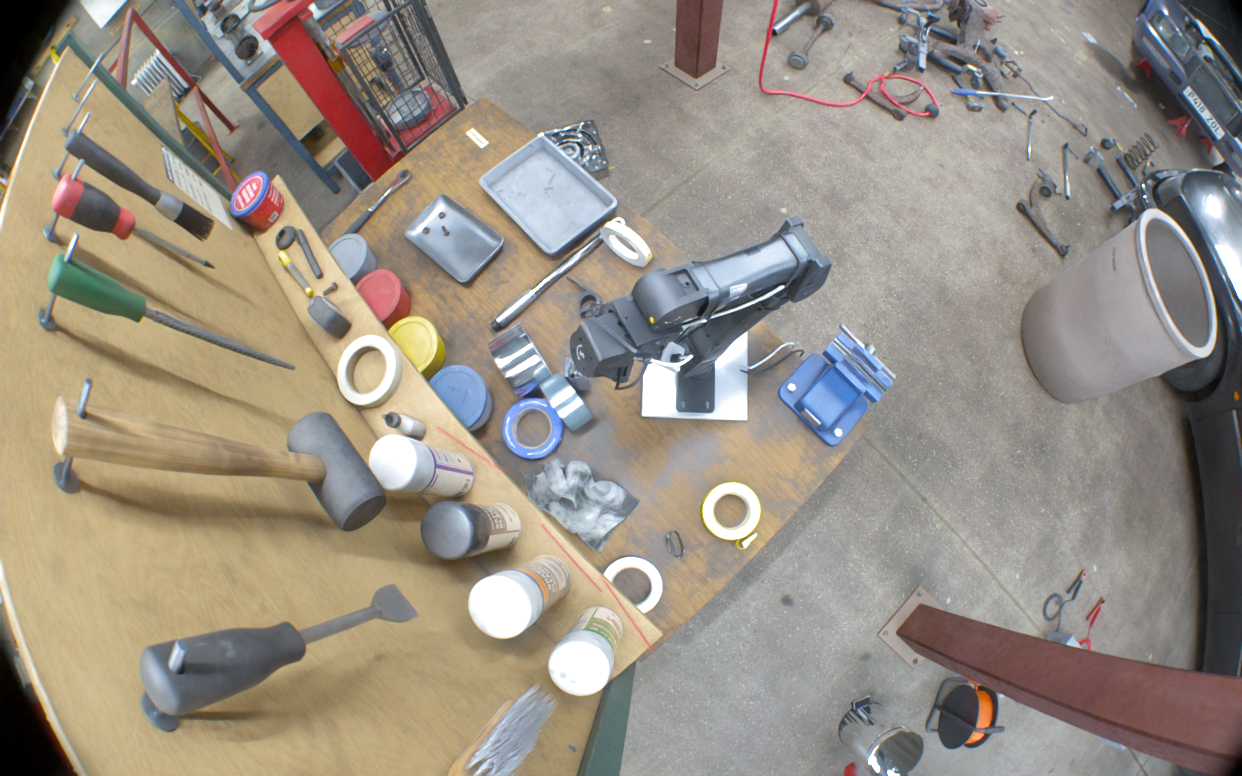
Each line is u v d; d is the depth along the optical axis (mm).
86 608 107
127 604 139
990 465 1809
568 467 984
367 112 1182
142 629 139
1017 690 898
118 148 363
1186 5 1502
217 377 395
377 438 736
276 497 366
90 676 84
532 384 1002
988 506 1771
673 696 1644
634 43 2311
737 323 848
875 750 1280
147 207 406
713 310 658
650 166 2115
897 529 1765
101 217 224
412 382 758
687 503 1024
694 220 2051
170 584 182
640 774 1566
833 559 1748
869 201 2075
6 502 78
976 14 2129
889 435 1846
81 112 261
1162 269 1344
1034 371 1866
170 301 374
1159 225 1216
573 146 2058
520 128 1239
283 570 303
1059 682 766
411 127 1412
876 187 2093
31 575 78
